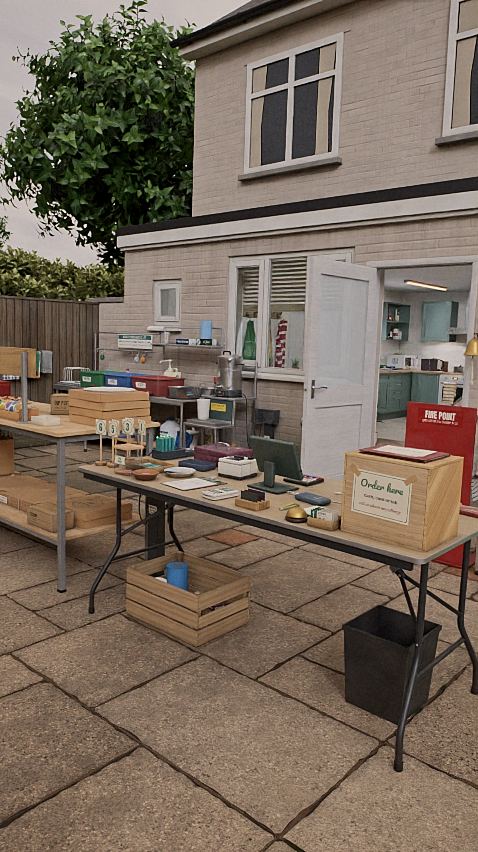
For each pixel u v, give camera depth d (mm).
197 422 6300
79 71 10423
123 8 10396
